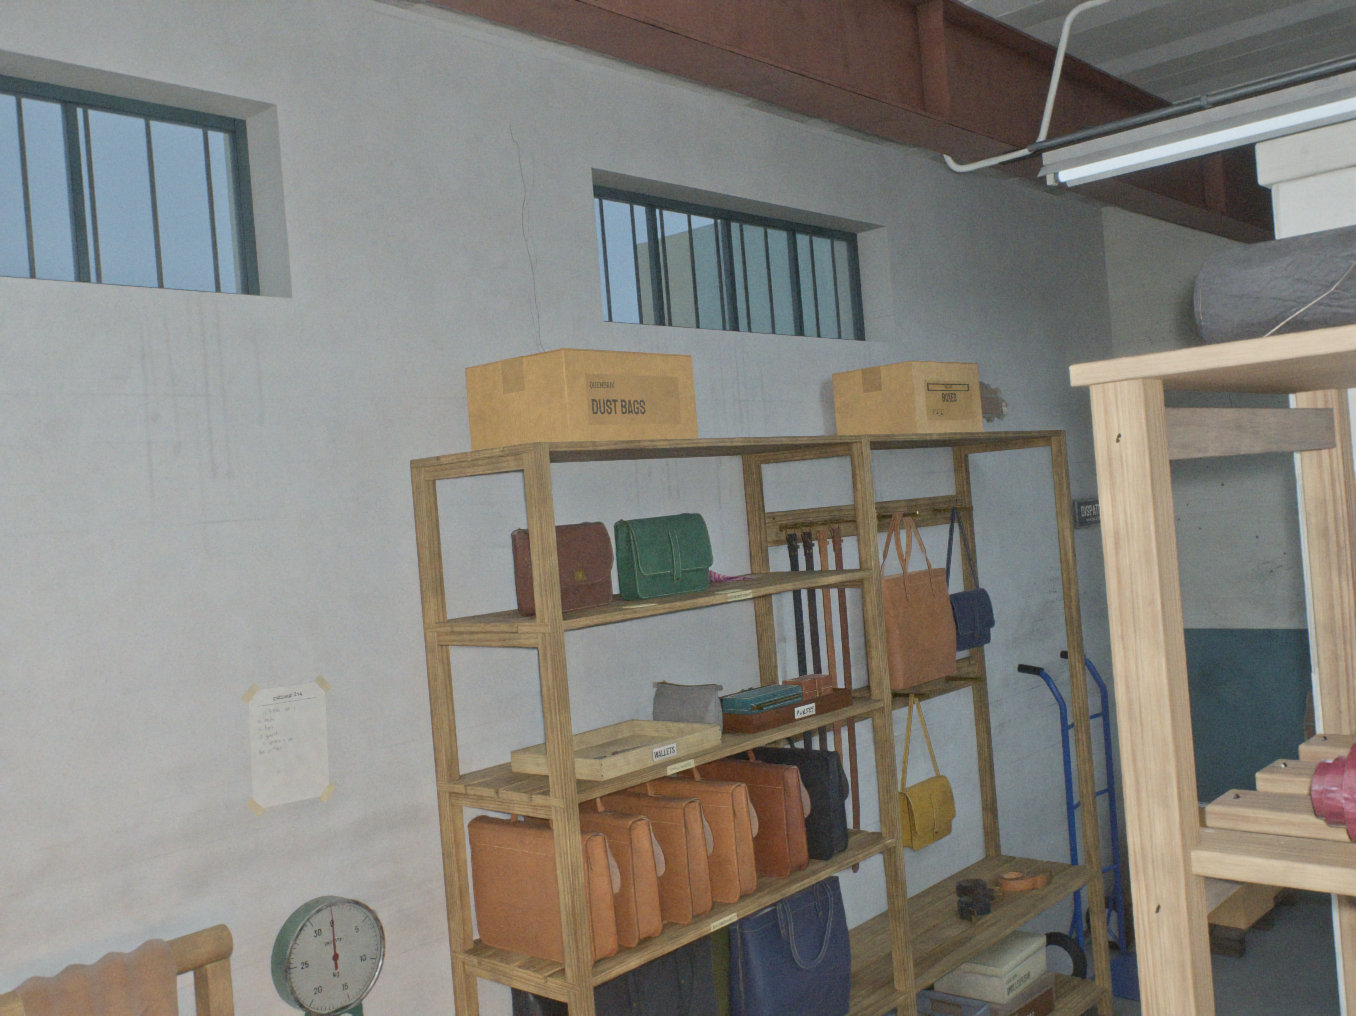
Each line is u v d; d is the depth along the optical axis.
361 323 2.735
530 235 3.115
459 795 2.756
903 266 4.397
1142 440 1.013
